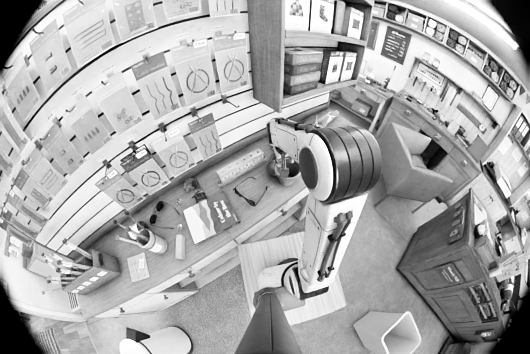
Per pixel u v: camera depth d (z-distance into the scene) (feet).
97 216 1.571
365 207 5.112
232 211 2.129
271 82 1.749
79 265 0.839
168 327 2.675
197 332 2.833
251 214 2.160
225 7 0.918
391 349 1.533
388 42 4.430
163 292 2.052
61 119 0.640
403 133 4.258
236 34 1.200
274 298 0.911
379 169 0.372
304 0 1.009
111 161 1.409
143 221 1.919
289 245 2.024
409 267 2.993
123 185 1.469
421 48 3.267
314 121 3.428
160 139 1.548
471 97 2.294
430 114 4.129
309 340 2.736
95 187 1.368
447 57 2.409
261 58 1.608
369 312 2.949
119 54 0.781
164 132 1.602
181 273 1.859
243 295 3.634
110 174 1.264
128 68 0.963
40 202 0.541
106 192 1.328
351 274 3.815
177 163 1.926
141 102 1.296
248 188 2.409
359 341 2.447
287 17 1.116
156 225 2.025
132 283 1.445
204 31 1.174
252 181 2.483
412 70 4.287
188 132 1.991
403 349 1.254
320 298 1.571
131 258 1.657
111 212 1.758
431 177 3.087
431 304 2.223
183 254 1.761
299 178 2.500
